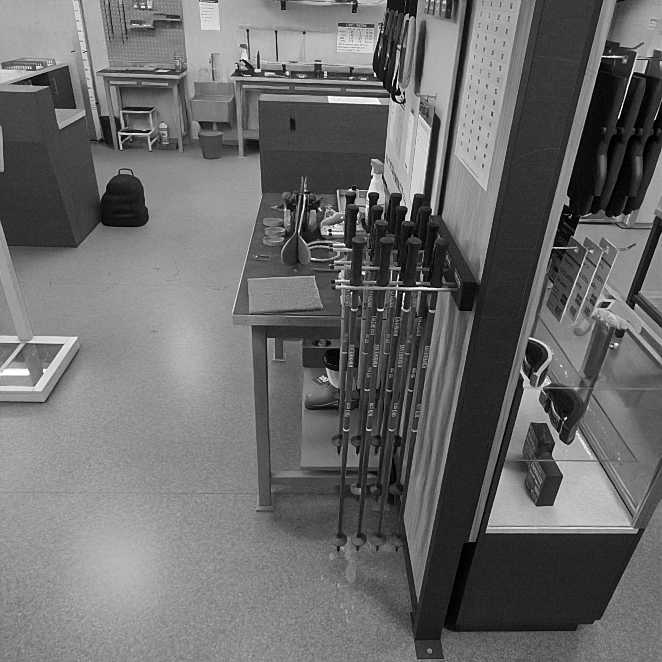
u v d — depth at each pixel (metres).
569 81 0.919
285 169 3.842
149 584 1.897
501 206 1.034
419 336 1.396
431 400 1.643
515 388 1.265
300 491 2.271
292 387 2.855
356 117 3.655
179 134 6.557
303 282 1.863
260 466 2.079
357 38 6.485
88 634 1.745
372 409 1.385
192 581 1.913
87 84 6.653
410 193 1.770
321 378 2.558
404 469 2.074
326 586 1.916
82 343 3.123
